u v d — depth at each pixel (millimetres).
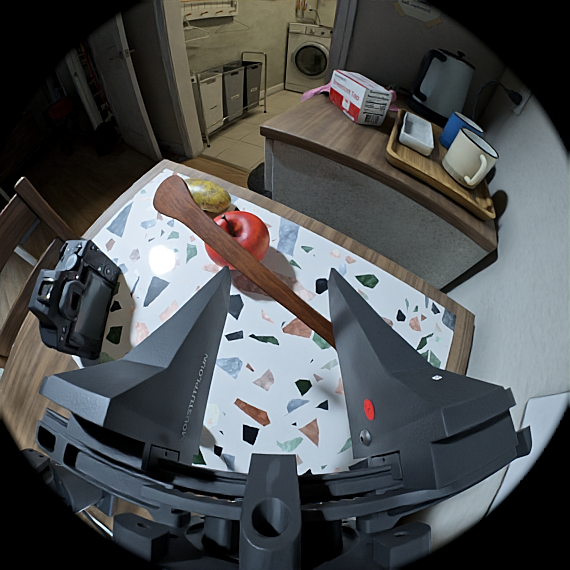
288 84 2193
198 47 1026
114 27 430
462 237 277
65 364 182
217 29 994
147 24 539
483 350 212
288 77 2099
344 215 399
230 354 209
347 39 451
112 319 213
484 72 290
